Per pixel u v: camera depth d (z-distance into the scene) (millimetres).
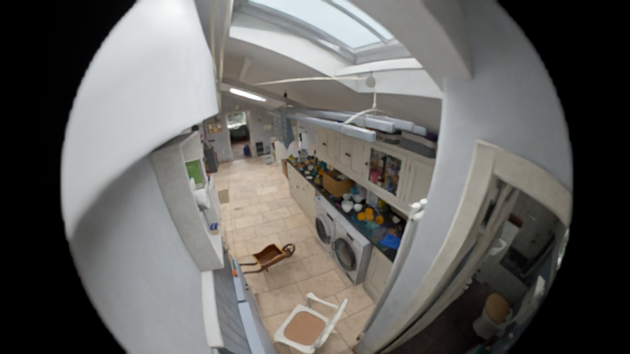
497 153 275
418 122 1312
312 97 2159
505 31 111
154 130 161
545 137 136
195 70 388
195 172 1042
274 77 1660
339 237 2386
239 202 4343
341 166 2703
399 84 900
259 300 2033
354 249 2060
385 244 1783
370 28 695
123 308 161
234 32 753
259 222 3636
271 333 1597
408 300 648
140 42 77
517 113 202
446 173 448
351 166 2480
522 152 214
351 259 2079
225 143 6923
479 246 451
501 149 263
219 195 4652
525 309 392
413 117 1255
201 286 833
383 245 1778
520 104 185
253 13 710
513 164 236
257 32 812
